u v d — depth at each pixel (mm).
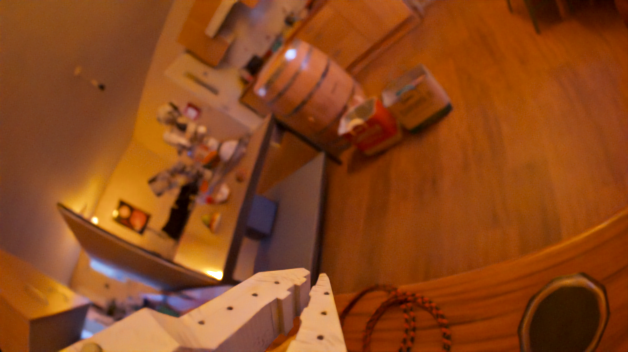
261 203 2279
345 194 2024
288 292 78
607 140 642
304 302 87
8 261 609
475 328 201
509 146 1098
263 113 3677
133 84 3478
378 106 1742
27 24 648
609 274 111
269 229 2210
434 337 230
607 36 664
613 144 608
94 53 1769
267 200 2339
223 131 4940
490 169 1140
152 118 4829
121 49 2319
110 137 3689
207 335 55
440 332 228
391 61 2484
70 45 1298
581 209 677
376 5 2300
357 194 1908
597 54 739
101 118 2857
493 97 1300
